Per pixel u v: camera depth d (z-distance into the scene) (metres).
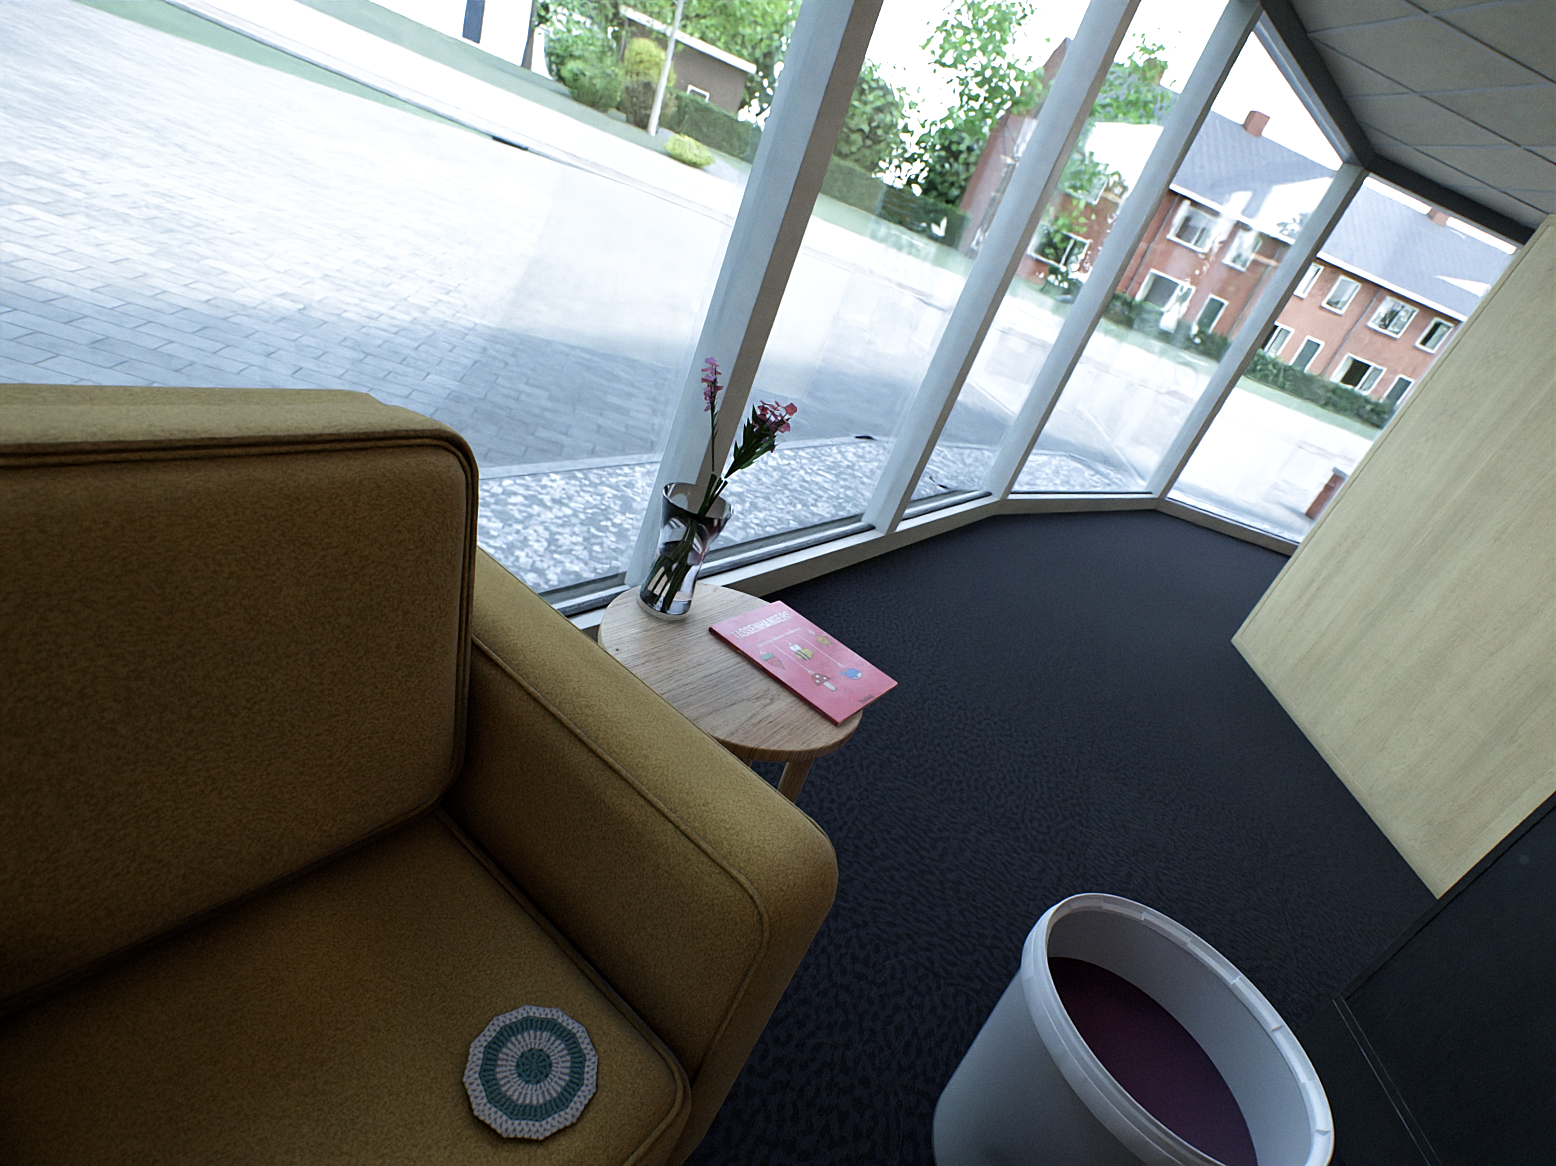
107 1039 0.550
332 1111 0.568
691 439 1.799
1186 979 1.153
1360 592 3.016
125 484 0.475
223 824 0.575
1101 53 2.292
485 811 0.814
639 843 0.692
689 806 0.691
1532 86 3.154
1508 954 1.273
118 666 0.483
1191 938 1.144
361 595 0.607
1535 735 2.216
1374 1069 1.404
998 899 1.643
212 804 0.564
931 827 1.765
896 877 1.593
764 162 1.567
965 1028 1.345
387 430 0.610
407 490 0.610
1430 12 2.900
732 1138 1.066
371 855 0.737
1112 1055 1.070
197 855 0.565
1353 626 2.985
